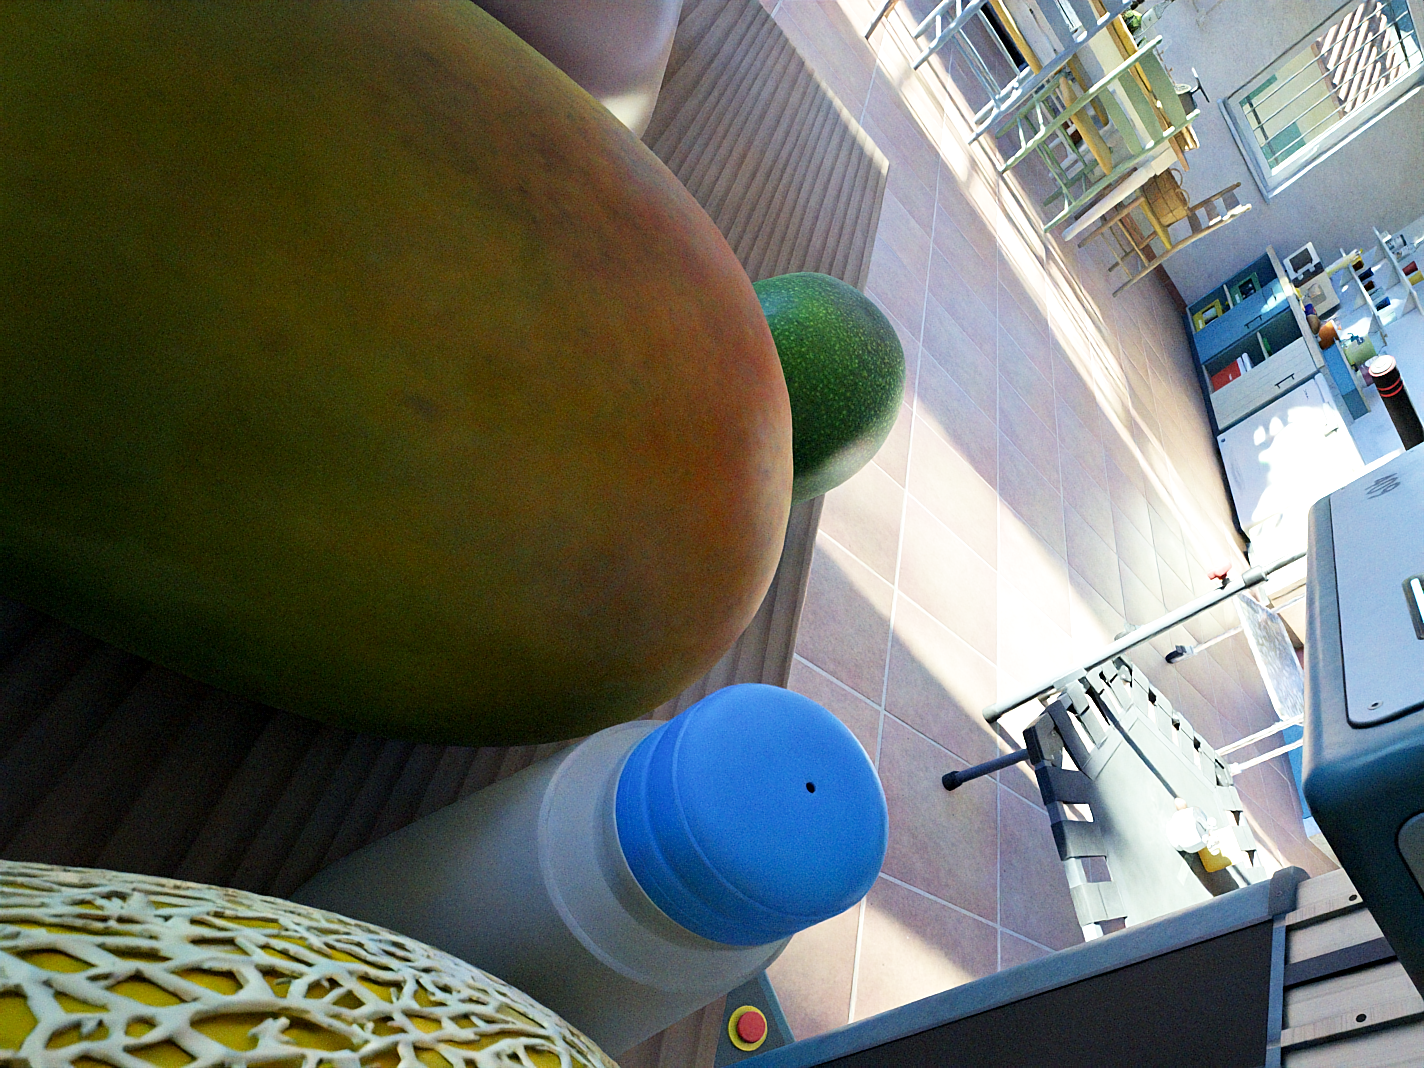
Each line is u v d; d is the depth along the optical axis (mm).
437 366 111
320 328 103
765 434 158
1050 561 2721
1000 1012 580
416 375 109
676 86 377
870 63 3203
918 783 1700
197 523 106
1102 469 3590
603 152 133
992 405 2843
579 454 125
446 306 111
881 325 273
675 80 379
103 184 92
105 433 98
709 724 116
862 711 1645
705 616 157
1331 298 6759
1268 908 506
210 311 98
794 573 311
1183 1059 440
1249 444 5774
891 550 1963
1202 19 5672
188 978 59
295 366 102
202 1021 56
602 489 129
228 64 97
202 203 96
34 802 134
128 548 105
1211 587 4339
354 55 106
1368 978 421
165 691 152
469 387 113
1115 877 1689
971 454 2545
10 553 103
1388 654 218
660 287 135
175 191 95
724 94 411
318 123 102
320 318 103
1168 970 513
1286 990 447
